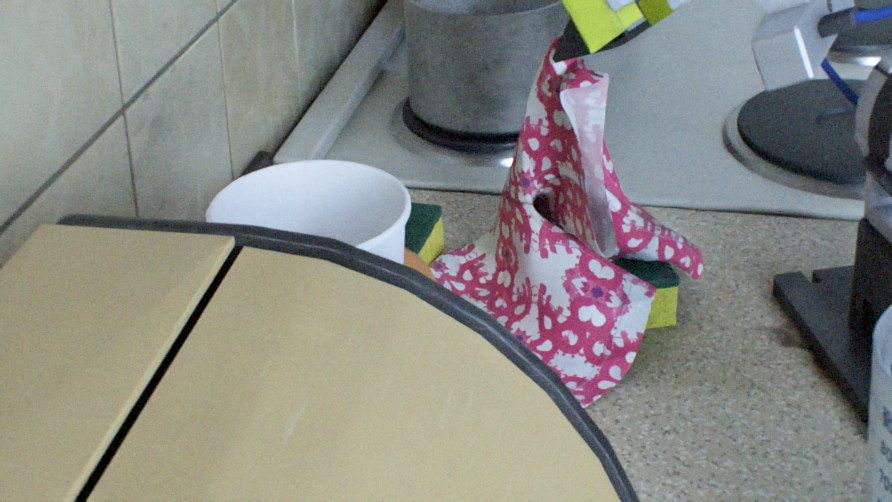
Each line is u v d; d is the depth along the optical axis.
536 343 0.826
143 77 0.825
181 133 0.886
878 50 1.208
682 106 1.138
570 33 0.748
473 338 0.536
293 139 1.067
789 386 0.786
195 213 0.917
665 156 1.057
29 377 0.464
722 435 0.749
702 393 0.783
